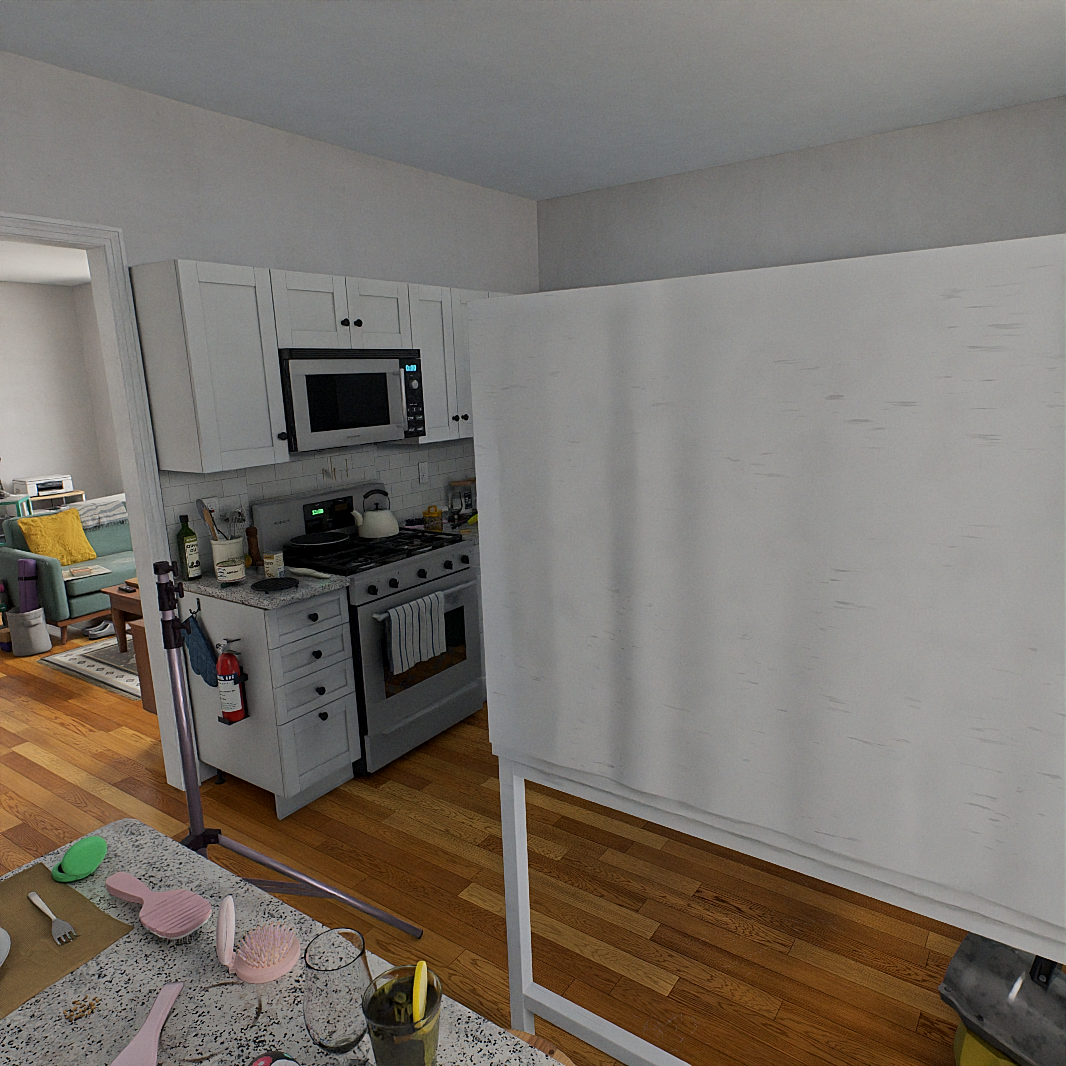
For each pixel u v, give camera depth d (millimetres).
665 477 1381
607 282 4766
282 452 3154
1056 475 1049
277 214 3413
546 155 3916
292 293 3134
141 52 2576
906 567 1178
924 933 2344
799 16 2474
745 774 1406
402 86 2927
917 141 3701
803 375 1212
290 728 2972
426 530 3838
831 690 1281
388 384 3518
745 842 1450
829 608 1257
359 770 3330
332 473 3782
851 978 2183
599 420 1438
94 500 6501
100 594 5342
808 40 2659
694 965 2244
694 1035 2015
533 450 1533
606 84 2980
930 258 1083
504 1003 2134
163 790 3312
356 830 2962
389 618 3243
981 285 1057
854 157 3864
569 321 1431
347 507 3786
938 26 2602
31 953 1111
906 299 1109
